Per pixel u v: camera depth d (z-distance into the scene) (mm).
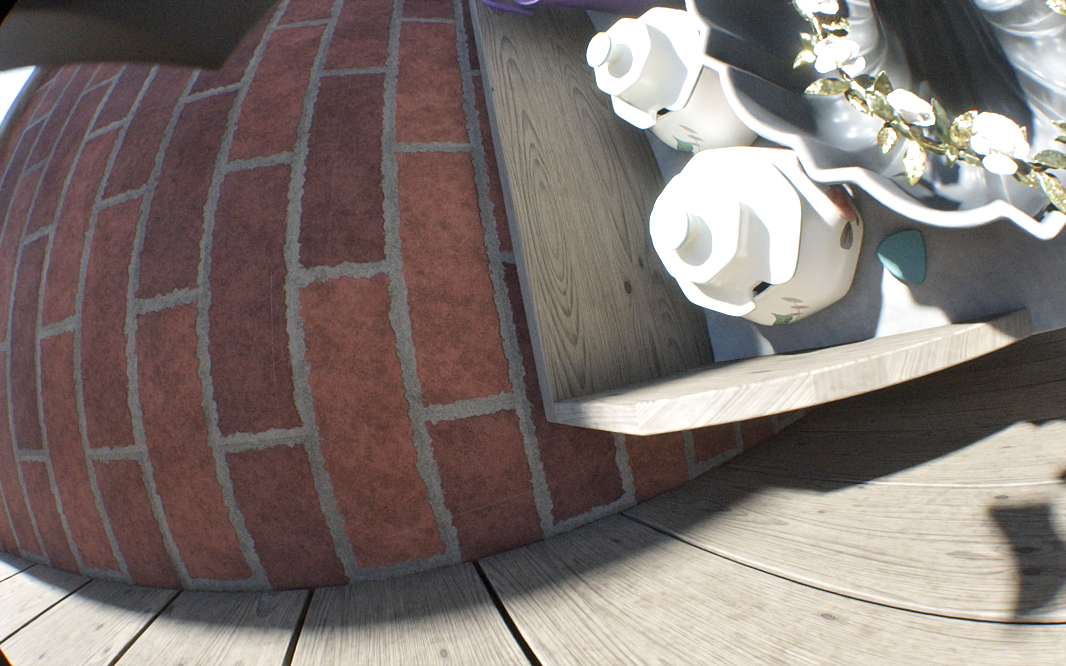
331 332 218
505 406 256
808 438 309
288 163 218
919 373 101
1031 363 161
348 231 232
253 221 203
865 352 125
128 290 152
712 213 155
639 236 289
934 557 77
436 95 276
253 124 206
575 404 206
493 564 212
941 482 124
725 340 286
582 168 279
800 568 127
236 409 183
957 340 91
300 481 193
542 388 248
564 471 264
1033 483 55
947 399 231
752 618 106
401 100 262
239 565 158
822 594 100
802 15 84
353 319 226
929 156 102
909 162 73
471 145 280
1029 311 66
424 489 224
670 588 150
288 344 205
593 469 274
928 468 148
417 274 247
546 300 246
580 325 253
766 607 109
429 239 255
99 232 136
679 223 158
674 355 282
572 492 264
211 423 173
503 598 168
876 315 163
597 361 254
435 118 272
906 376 104
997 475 88
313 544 186
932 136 96
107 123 128
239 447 179
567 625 136
